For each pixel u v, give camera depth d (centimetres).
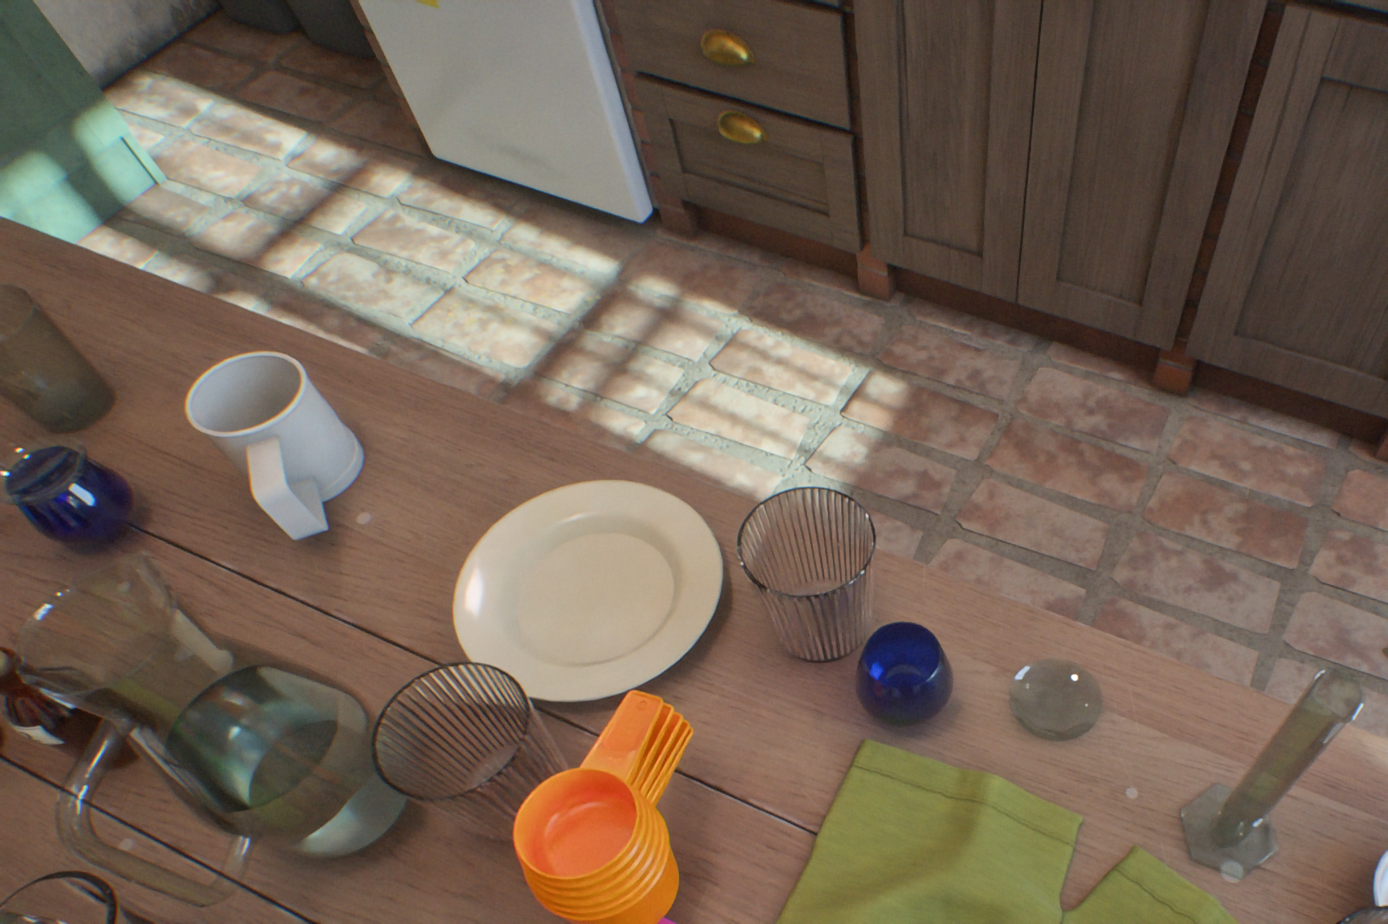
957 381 183.3
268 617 68.7
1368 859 59.9
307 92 228.3
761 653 67.1
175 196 210.5
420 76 190.8
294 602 69.3
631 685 63.7
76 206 200.7
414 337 190.0
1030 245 165.3
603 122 180.3
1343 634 156.6
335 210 208.0
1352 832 60.8
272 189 211.4
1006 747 63.7
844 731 64.3
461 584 67.6
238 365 70.2
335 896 59.2
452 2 172.4
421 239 203.3
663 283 196.5
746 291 195.4
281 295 195.9
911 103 153.9
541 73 177.1
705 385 183.2
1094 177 150.9
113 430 77.1
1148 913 57.7
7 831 61.3
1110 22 131.4
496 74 181.9
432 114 198.2
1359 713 149.8
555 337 189.8
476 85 186.4
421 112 199.1
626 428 178.2
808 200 178.9
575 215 206.9
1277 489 170.7
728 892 59.2
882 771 62.3
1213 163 140.3
